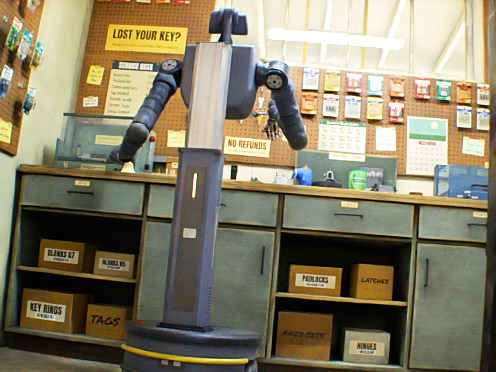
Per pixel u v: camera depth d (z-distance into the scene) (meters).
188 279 2.152
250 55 2.392
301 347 2.846
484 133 3.468
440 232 2.798
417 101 3.517
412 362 2.705
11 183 2.882
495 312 1.106
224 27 2.502
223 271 2.806
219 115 2.269
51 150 3.365
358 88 3.506
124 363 2.176
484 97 3.468
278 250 2.834
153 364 2.045
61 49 3.363
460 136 3.470
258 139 3.506
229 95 2.376
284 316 2.879
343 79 3.550
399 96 3.522
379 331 2.978
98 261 2.969
